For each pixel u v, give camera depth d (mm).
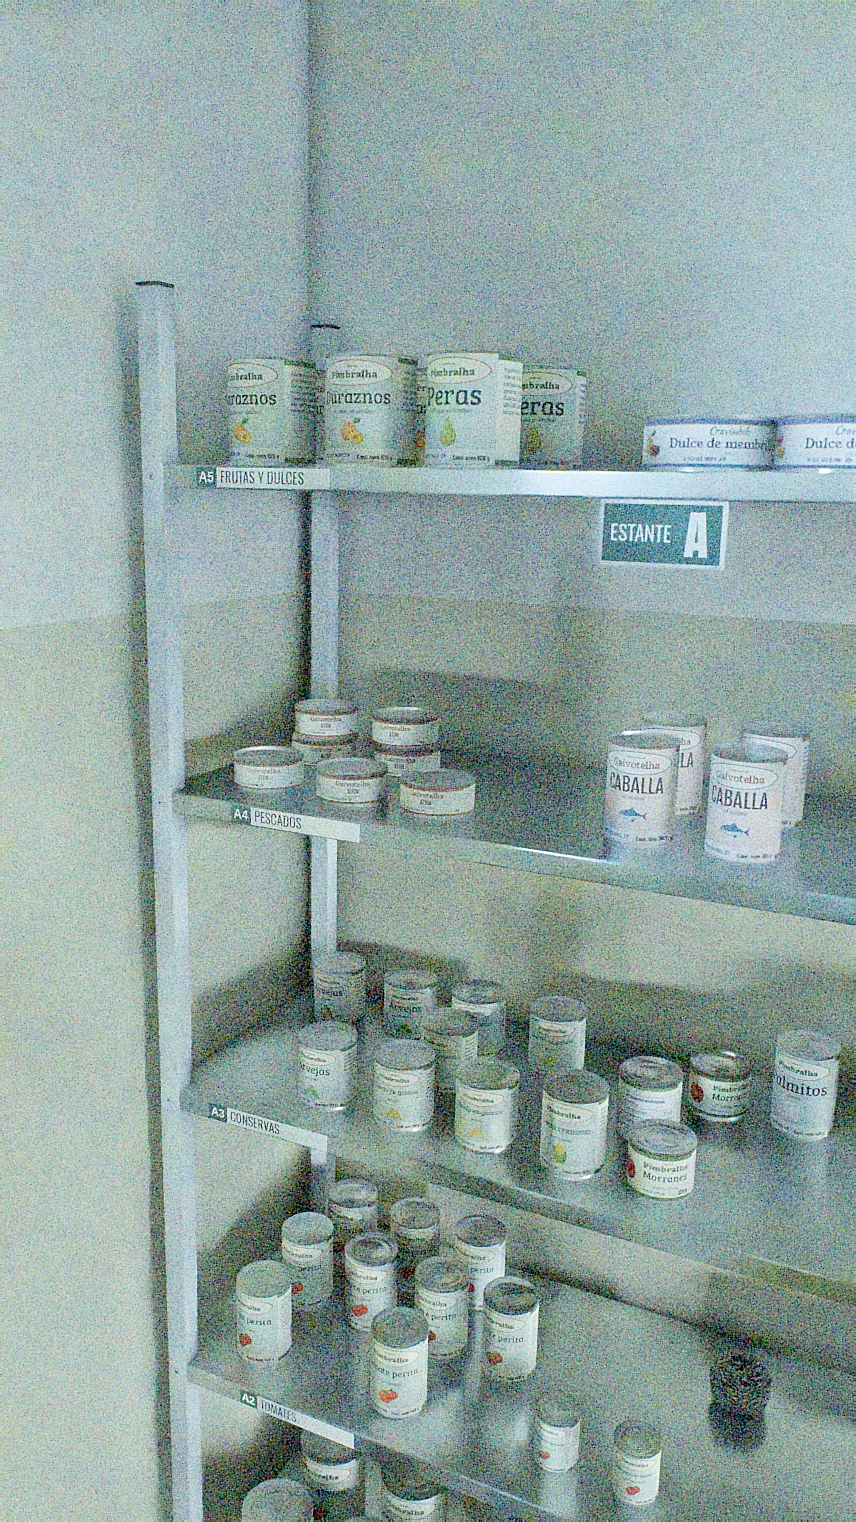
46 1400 1443
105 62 1276
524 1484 1423
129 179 1329
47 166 1220
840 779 1487
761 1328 1675
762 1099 1526
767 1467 1455
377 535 1703
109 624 1384
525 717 1656
